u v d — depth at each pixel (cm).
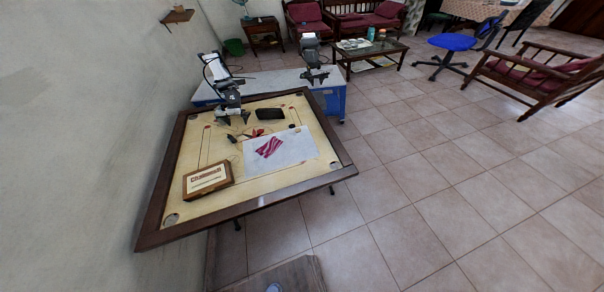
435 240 100.6
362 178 128.8
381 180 127.5
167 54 121.7
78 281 44.1
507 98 197.9
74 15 67.2
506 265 92.3
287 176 74.3
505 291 85.2
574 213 110.3
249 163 79.1
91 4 76.2
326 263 93.5
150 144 80.7
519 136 156.9
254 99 111.8
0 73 43.6
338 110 157.9
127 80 80.7
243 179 73.5
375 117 176.8
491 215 109.9
